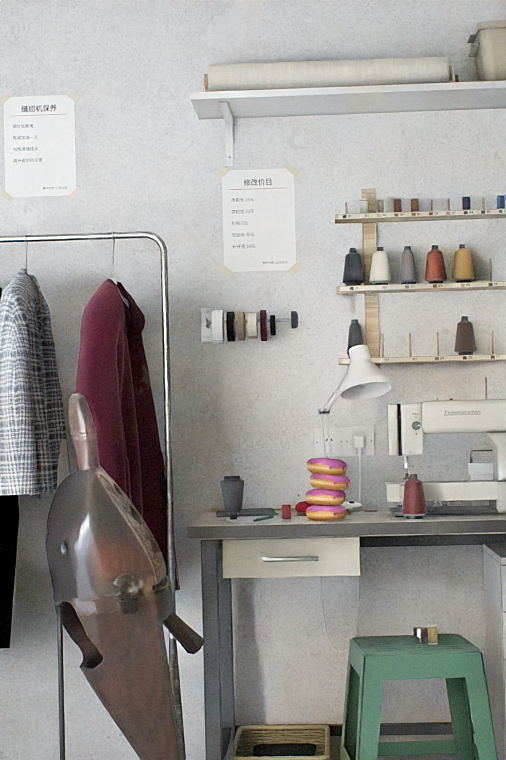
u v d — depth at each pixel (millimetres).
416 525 3434
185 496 4070
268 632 4045
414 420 3597
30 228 4118
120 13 4123
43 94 4128
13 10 4141
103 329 3485
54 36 4132
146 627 3039
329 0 4092
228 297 4081
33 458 3491
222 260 4085
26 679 4078
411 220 4028
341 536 3446
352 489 4045
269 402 4065
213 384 4075
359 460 3994
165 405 3721
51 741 4068
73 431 3052
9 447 3462
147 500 3832
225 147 4095
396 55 4077
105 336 3481
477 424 3585
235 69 3851
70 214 4113
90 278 4104
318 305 4066
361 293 4039
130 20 4121
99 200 4110
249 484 4061
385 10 4082
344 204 4071
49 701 4072
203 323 4079
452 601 4020
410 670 3286
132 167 4107
